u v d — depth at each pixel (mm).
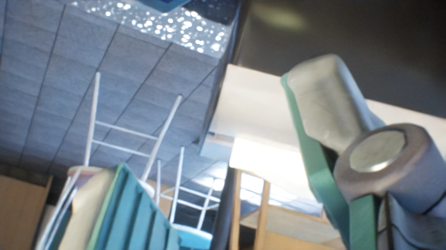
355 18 543
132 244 134
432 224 89
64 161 4501
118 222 133
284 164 587
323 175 102
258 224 2477
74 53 2824
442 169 93
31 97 3451
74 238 127
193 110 3141
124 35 2569
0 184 4802
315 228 2637
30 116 3749
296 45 527
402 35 543
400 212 88
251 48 521
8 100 3575
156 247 143
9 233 4731
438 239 87
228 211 3202
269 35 527
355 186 92
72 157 4363
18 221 4773
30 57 2964
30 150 4424
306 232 2731
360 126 107
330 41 532
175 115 3252
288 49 525
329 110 115
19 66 3091
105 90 3142
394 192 90
